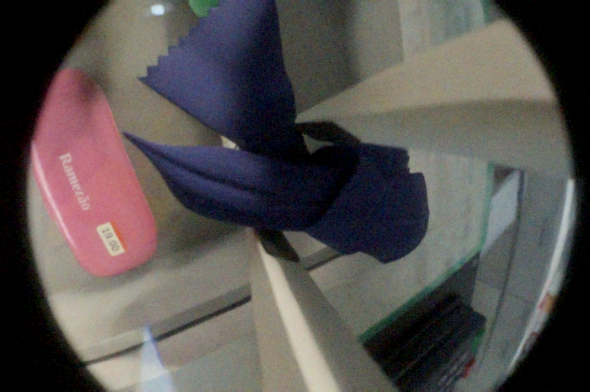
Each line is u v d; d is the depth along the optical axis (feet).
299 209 0.258
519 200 2.521
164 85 0.240
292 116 0.316
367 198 0.278
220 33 0.265
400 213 0.327
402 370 0.566
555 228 2.750
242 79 0.290
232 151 0.247
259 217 0.248
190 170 0.224
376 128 0.178
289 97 0.307
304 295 0.188
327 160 0.348
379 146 0.401
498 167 2.611
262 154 0.303
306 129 0.281
